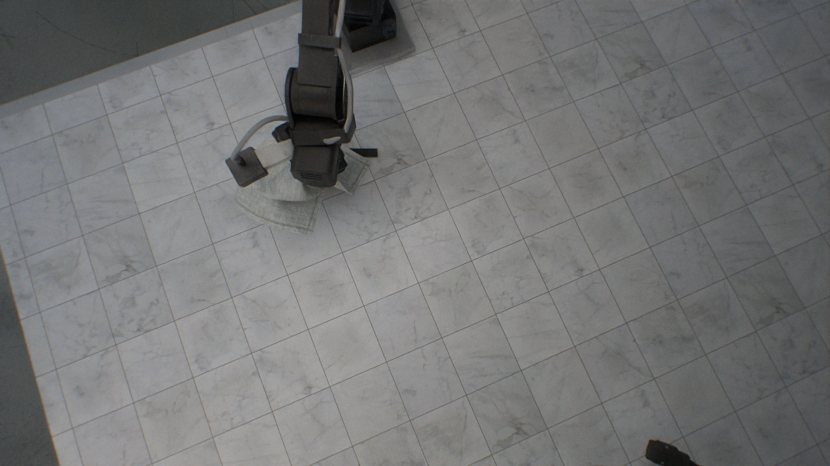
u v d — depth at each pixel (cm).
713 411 93.6
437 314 96.0
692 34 109.7
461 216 100.0
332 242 98.3
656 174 102.9
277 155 74.5
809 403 94.3
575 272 98.3
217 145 101.8
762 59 108.9
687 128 105.1
